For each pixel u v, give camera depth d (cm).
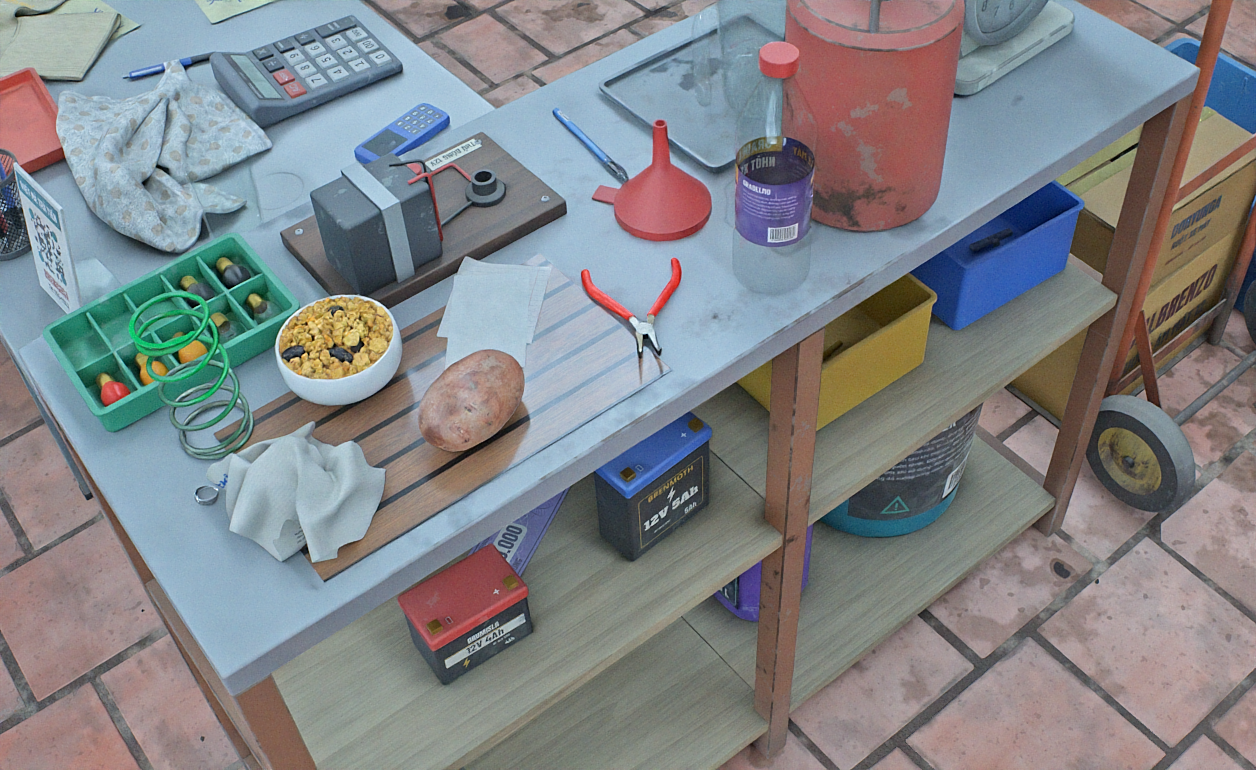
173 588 105.3
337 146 157.6
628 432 114.8
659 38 153.3
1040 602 199.3
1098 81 144.4
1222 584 199.3
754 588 181.7
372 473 109.2
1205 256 211.4
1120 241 164.2
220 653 101.1
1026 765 181.7
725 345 120.2
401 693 135.6
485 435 110.9
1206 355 230.9
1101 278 173.6
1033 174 134.3
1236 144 203.4
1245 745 181.1
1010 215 177.0
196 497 110.5
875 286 126.9
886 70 115.2
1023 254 163.1
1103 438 207.1
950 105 123.6
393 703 134.8
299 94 161.4
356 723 133.5
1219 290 226.2
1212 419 221.1
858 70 115.7
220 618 103.2
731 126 140.9
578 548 146.7
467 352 120.9
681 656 185.1
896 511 191.0
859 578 192.1
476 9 316.5
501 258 129.4
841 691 191.2
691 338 121.0
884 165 123.0
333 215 119.1
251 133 158.2
